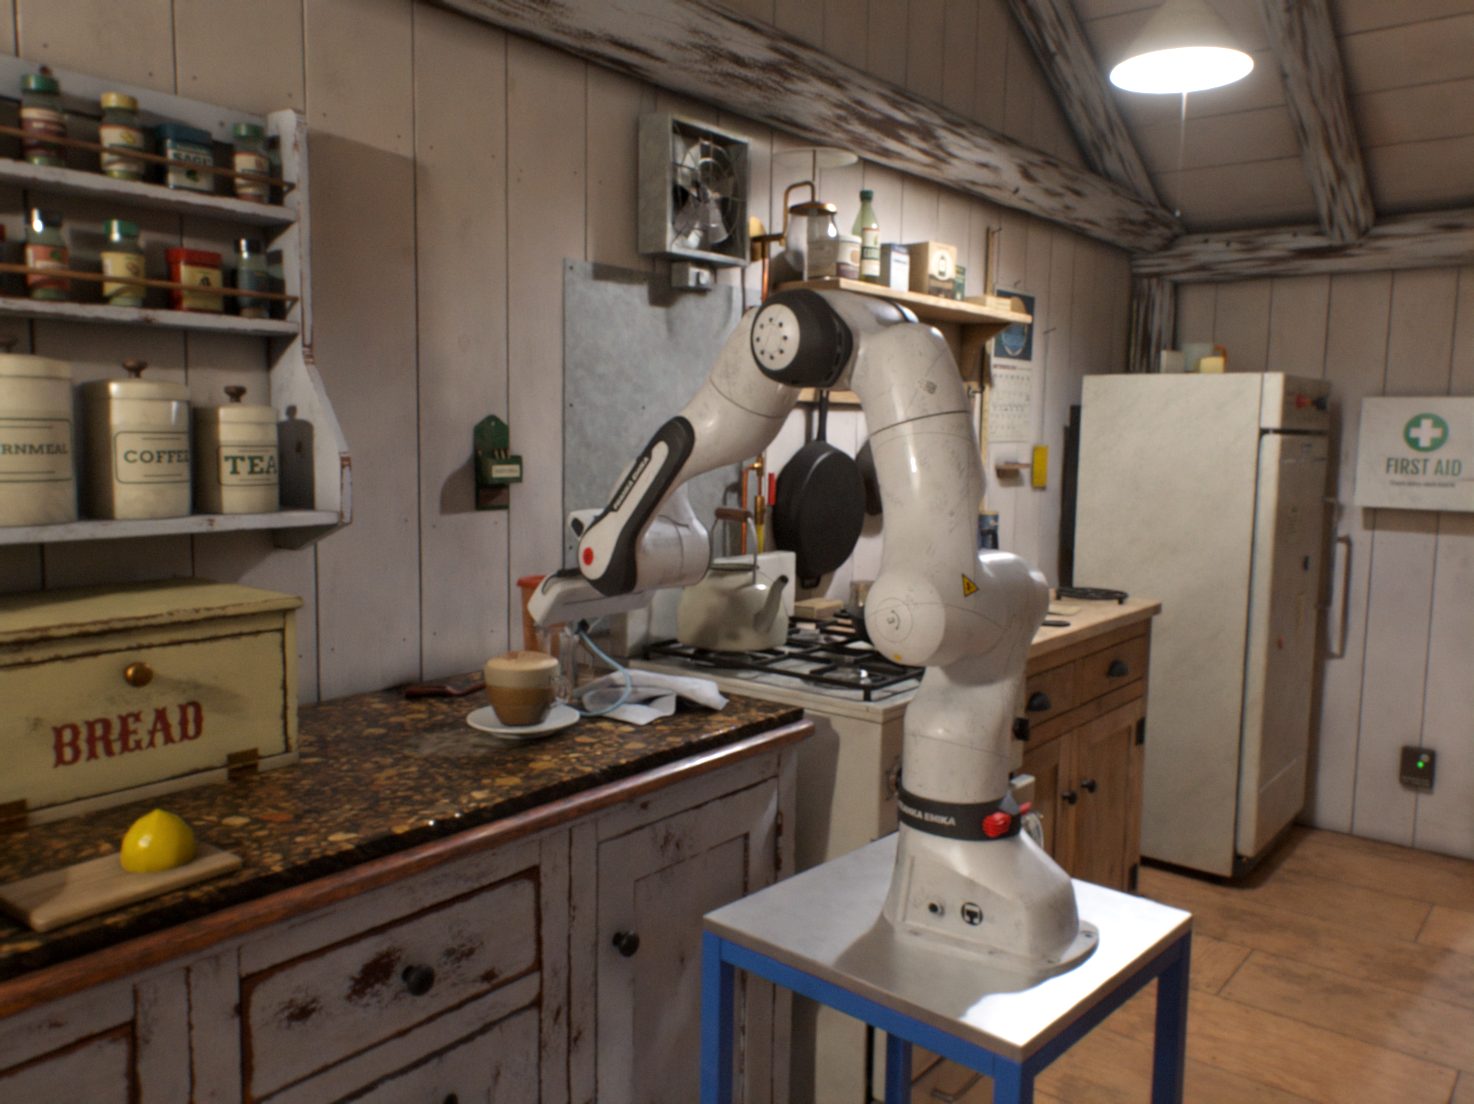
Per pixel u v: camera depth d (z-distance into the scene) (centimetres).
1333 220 357.7
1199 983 282.1
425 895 120.8
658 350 219.9
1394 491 362.0
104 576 144.4
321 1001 112.0
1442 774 371.6
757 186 239.9
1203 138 361.5
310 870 108.4
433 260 178.8
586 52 191.2
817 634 226.5
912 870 119.2
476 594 190.4
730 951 121.1
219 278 147.2
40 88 129.9
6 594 133.8
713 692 167.1
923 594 110.7
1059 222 344.4
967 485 117.5
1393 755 379.7
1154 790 350.7
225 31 151.1
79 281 139.6
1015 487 347.7
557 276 198.9
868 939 118.4
